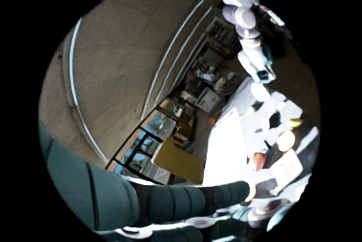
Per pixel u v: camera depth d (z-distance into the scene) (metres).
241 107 0.601
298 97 0.409
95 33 0.274
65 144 0.458
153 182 2.774
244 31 0.105
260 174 0.215
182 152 1.910
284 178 0.072
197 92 7.726
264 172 0.203
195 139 3.929
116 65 0.991
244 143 0.412
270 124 0.286
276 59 0.902
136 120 3.520
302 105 0.327
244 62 0.212
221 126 0.748
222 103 0.983
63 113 0.383
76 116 0.617
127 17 0.420
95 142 1.324
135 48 1.090
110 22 0.308
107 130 1.689
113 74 1.058
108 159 2.251
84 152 0.975
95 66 0.625
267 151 0.244
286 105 0.203
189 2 0.714
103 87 1.005
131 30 0.687
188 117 6.586
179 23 1.379
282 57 0.665
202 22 2.239
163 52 2.015
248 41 0.128
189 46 3.606
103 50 0.574
